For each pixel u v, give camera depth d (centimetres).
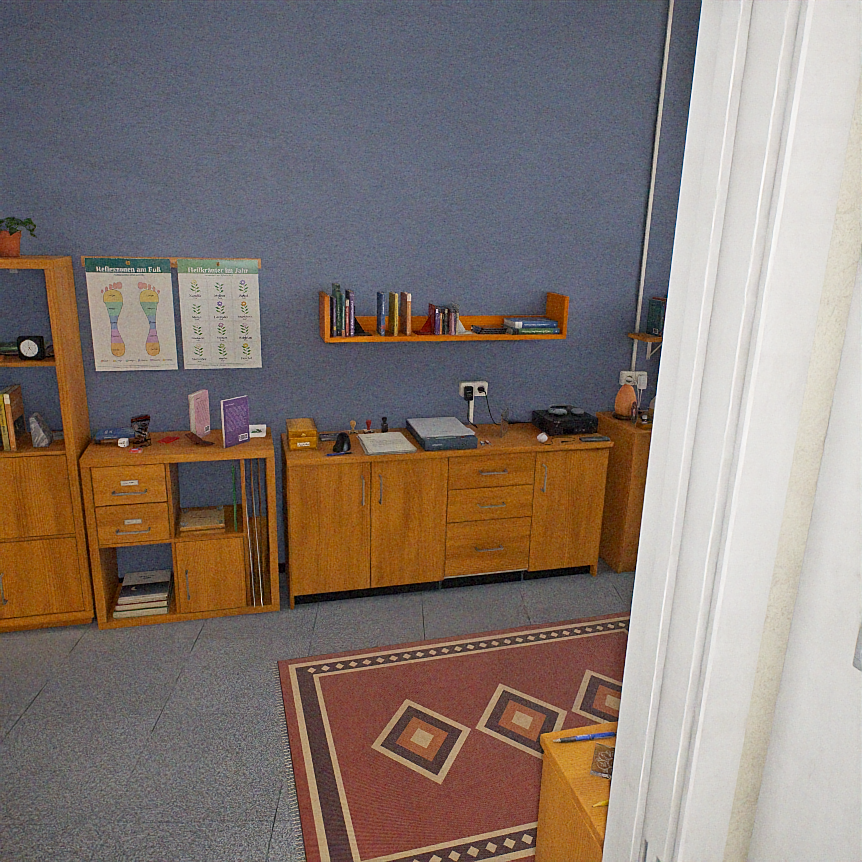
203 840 210.0
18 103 287.5
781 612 75.6
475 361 368.5
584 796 126.1
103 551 315.5
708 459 70.0
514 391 378.8
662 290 385.3
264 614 331.8
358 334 333.0
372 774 236.2
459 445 333.0
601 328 382.0
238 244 323.5
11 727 254.1
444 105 330.2
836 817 69.5
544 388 382.9
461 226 347.6
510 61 332.5
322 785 231.0
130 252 312.9
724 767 77.6
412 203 338.5
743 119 63.1
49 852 204.6
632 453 361.2
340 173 326.5
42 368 316.4
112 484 300.1
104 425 329.8
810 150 60.0
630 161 360.8
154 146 304.2
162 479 305.0
